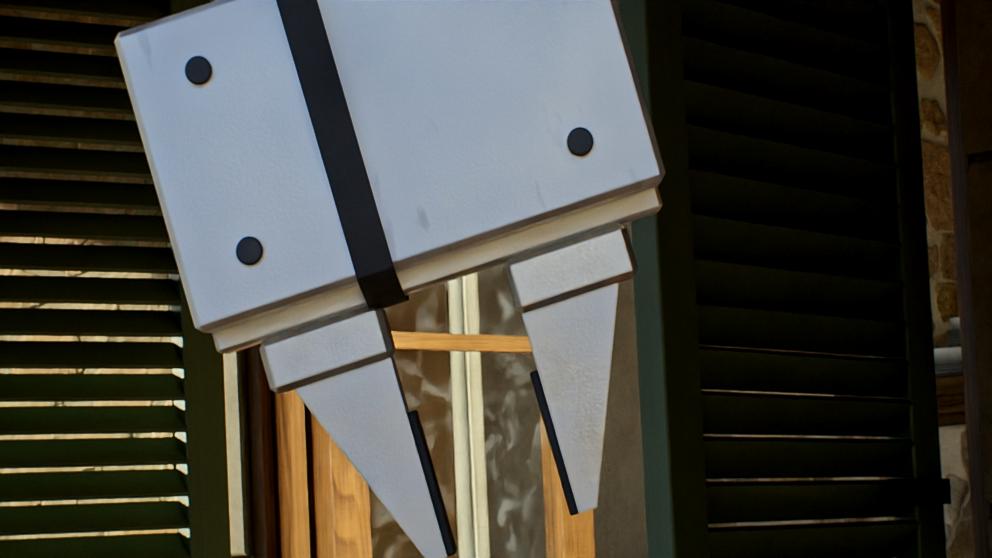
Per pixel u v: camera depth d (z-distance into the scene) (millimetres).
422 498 623
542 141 608
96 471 4138
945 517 9299
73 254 4136
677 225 2934
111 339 4554
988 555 3444
